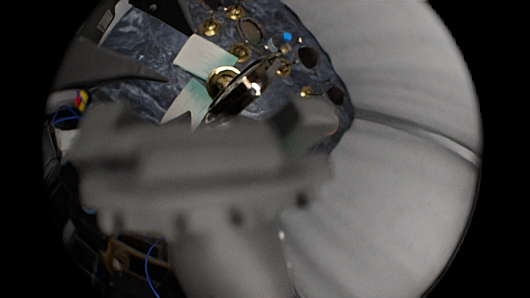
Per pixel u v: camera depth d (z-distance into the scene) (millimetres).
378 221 363
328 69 570
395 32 169
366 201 461
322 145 711
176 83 377
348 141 711
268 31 417
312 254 471
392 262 206
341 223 484
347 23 299
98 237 345
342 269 338
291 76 519
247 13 359
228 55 381
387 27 180
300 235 581
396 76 313
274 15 393
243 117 99
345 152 685
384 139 524
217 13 323
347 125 747
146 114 365
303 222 634
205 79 393
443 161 197
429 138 288
